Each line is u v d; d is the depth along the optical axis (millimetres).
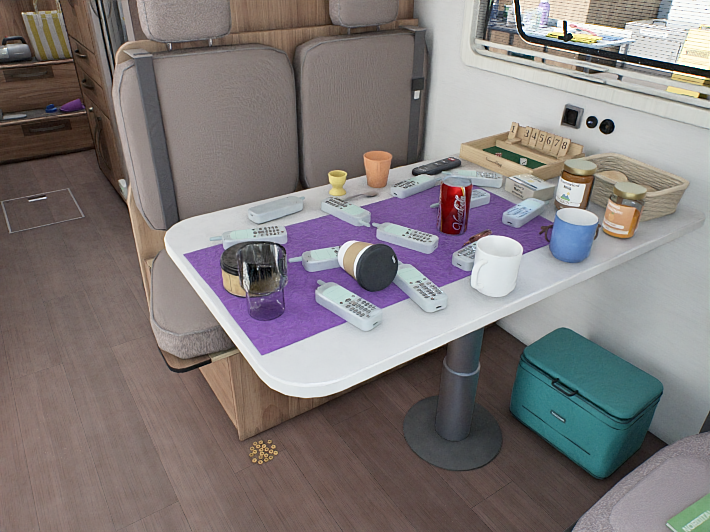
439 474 1564
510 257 960
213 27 1572
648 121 1444
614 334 1718
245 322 934
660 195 1252
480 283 1000
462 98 1980
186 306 1470
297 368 841
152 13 1472
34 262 2513
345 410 1767
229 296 999
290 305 978
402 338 906
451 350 1510
